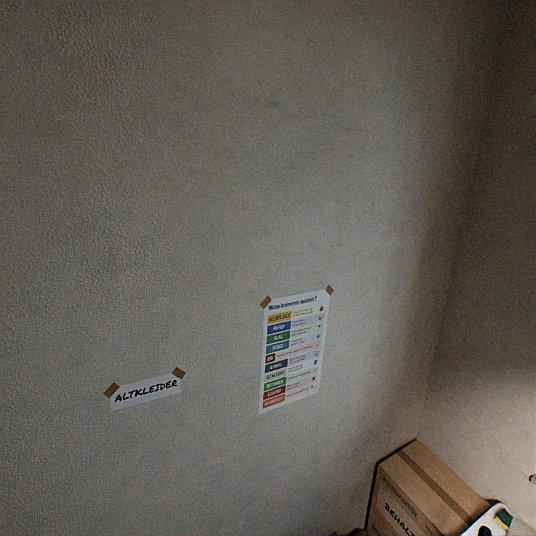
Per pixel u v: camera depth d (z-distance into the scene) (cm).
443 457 182.9
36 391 84.7
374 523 184.3
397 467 174.7
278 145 99.5
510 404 149.1
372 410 165.8
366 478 182.1
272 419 131.3
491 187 146.7
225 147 91.7
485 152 147.4
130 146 80.0
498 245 146.6
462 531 147.3
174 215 89.9
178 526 122.2
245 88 89.8
